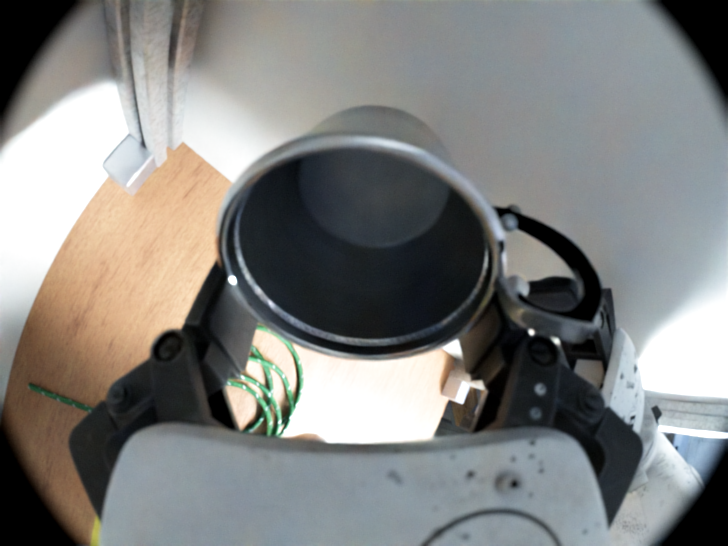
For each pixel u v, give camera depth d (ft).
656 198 0.245
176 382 0.168
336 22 0.271
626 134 0.214
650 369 0.596
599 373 0.372
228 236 0.207
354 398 1.230
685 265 0.277
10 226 0.247
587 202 0.333
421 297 0.336
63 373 0.506
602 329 0.347
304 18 0.277
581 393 0.182
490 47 0.228
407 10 0.227
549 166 0.325
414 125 0.244
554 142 0.289
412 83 0.321
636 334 0.510
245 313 0.283
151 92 0.365
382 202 0.394
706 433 0.456
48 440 0.412
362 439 1.260
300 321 0.312
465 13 0.204
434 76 0.297
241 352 0.268
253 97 0.466
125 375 0.179
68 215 0.491
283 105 0.460
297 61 0.354
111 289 0.642
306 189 0.389
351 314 0.348
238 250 0.242
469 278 0.266
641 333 0.494
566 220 0.387
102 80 0.305
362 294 0.375
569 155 0.291
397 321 0.331
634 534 0.296
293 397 1.042
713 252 0.216
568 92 0.222
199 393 0.168
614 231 0.340
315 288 0.355
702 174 0.166
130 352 0.674
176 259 0.782
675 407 0.636
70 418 0.495
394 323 0.330
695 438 2.442
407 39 0.263
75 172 0.421
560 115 0.253
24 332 0.418
